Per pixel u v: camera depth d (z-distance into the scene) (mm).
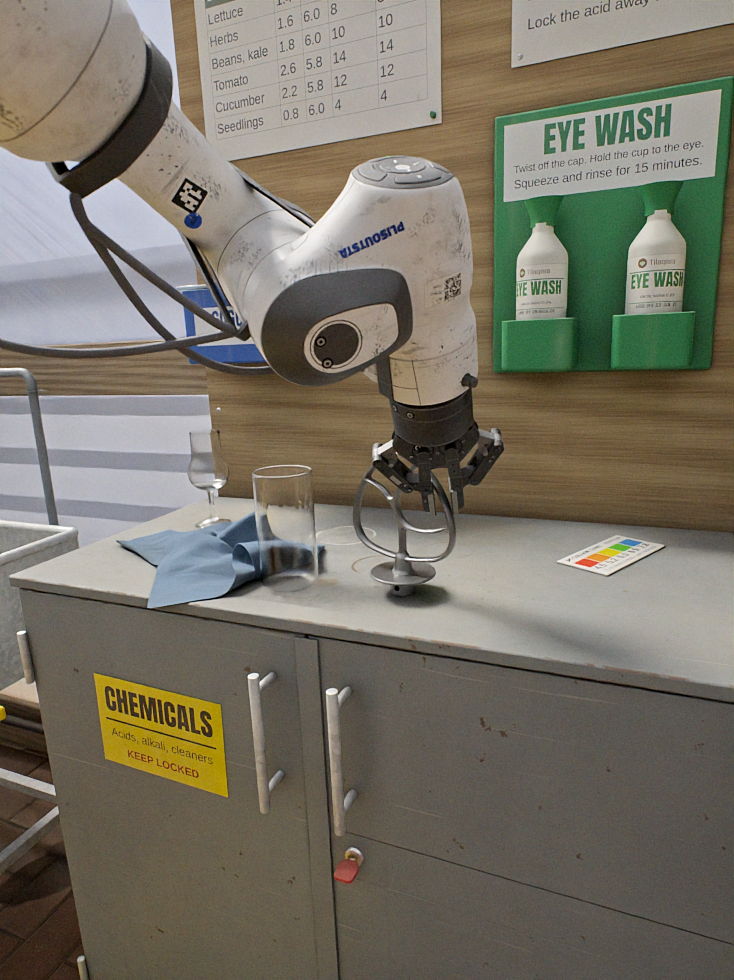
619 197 858
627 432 933
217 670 741
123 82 319
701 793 550
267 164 1056
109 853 906
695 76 805
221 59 1043
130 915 920
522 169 896
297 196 1048
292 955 804
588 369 924
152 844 863
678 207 834
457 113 924
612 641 598
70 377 1413
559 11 844
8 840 1520
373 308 427
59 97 295
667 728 549
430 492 649
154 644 772
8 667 1125
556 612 665
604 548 846
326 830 727
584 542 882
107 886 926
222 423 1212
